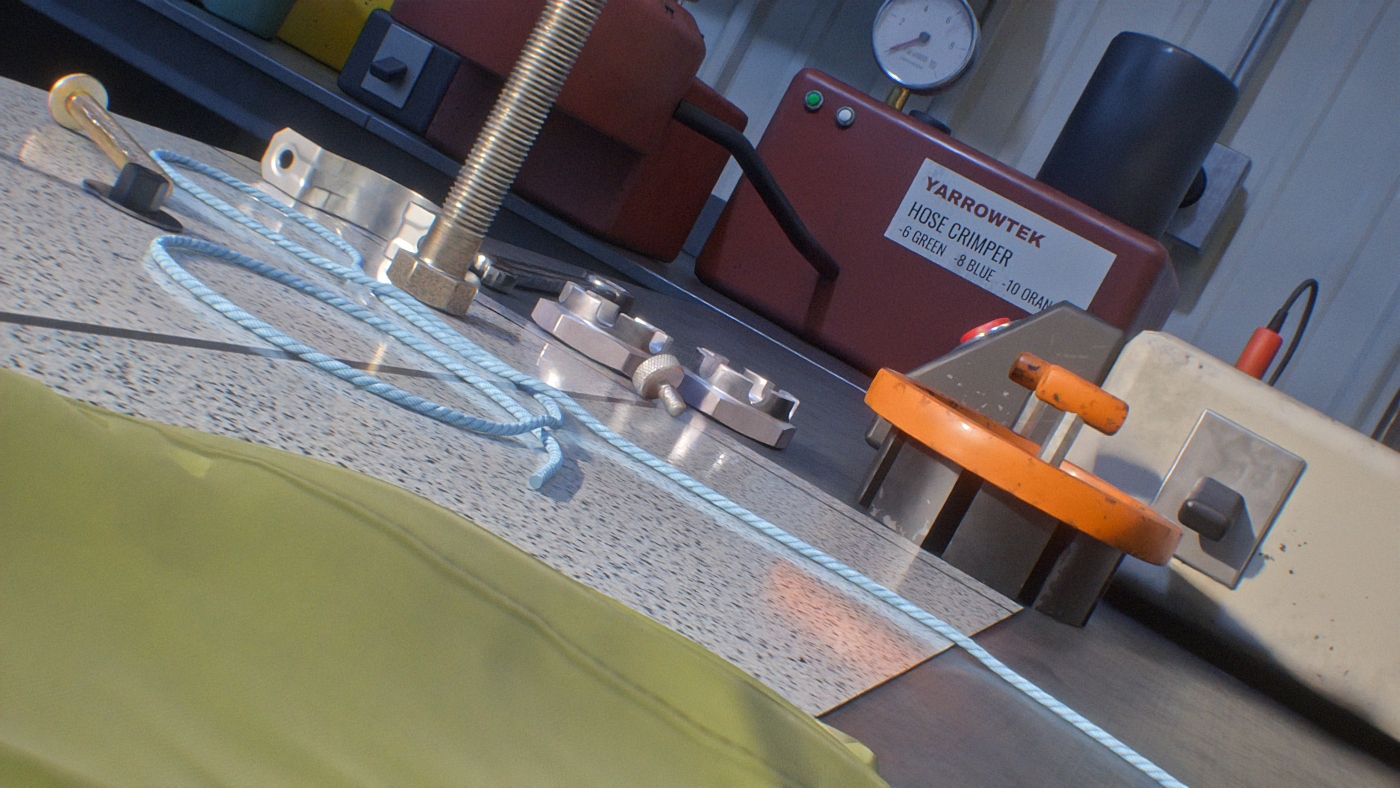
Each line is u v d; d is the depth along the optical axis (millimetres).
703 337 965
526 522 325
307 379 345
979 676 419
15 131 446
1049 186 1440
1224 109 1534
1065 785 353
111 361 283
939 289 1449
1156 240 1415
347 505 206
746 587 371
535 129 527
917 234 1455
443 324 480
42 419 185
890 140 1465
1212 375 703
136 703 151
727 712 222
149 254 383
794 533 472
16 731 130
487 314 578
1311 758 588
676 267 1557
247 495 197
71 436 186
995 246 1437
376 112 1452
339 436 314
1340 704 686
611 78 1208
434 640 196
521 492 347
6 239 327
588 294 607
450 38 1197
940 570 550
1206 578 698
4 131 437
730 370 631
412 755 173
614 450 451
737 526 437
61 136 476
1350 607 683
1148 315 1492
